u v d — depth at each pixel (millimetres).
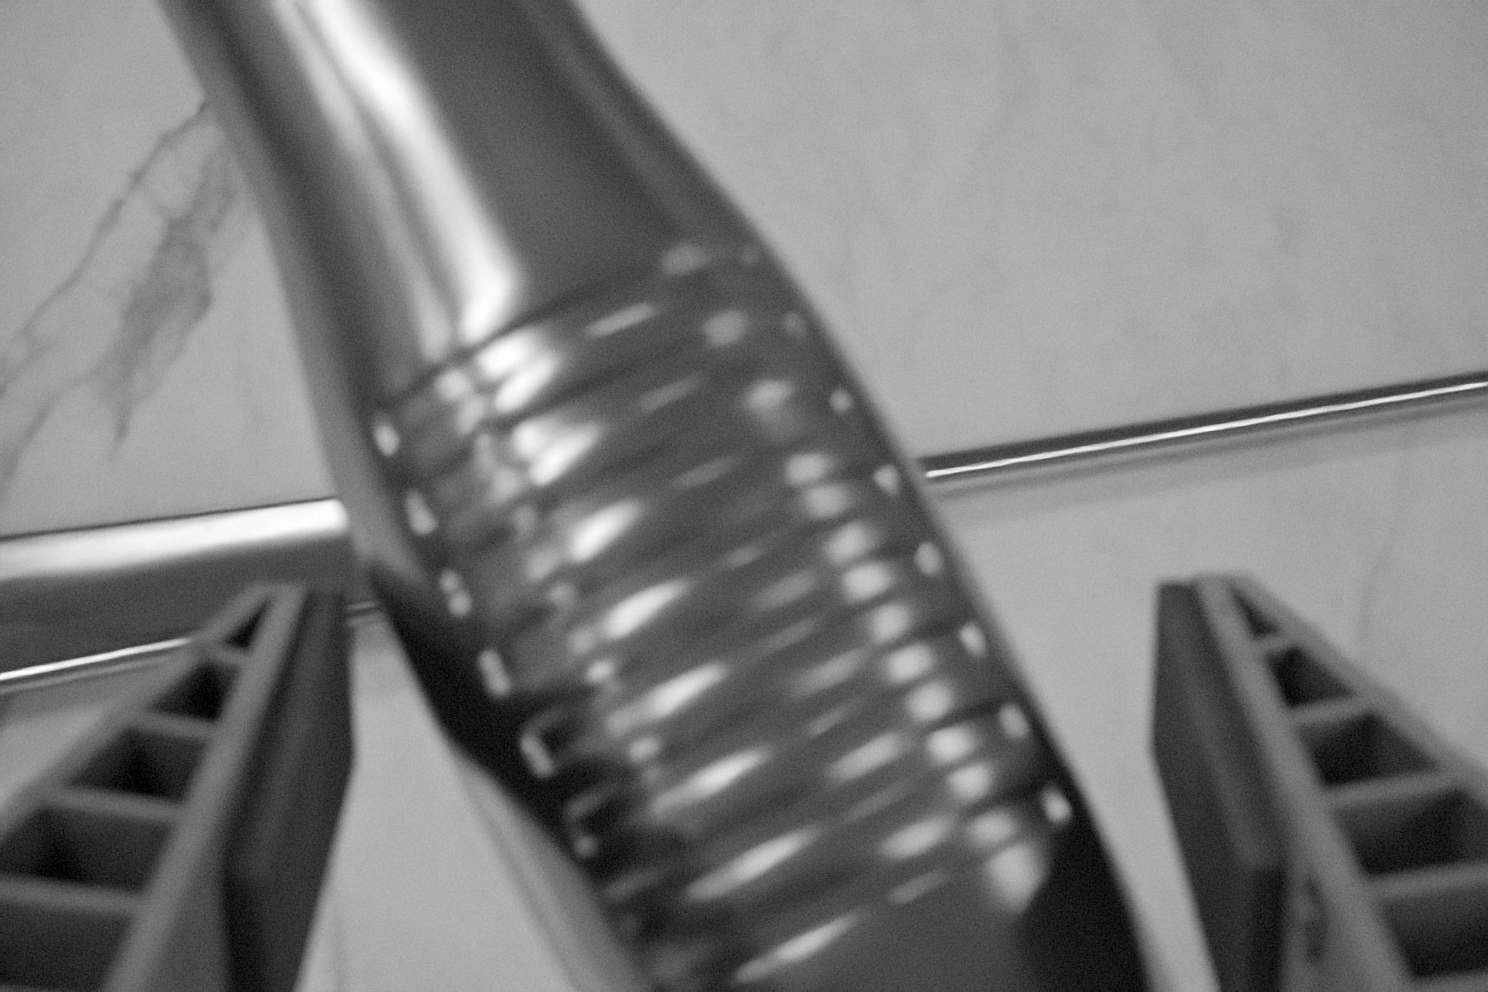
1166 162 330
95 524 288
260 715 147
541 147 154
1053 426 312
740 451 149
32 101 317
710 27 332
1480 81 340
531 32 158
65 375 302
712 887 144
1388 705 146
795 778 144
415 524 151
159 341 305
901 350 314
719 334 151
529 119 155
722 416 149
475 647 150
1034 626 300
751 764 144
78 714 284
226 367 304
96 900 127
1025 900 145
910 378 313
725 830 144
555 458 148
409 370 151
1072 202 326
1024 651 299
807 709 145
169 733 145
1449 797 137
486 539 149
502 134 154
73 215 311
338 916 278
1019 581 303
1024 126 330
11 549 285
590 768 146
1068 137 330
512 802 150
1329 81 338
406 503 152
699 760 145
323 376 157
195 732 144
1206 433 310
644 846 145
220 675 154
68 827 137
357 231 155
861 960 142
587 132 155
